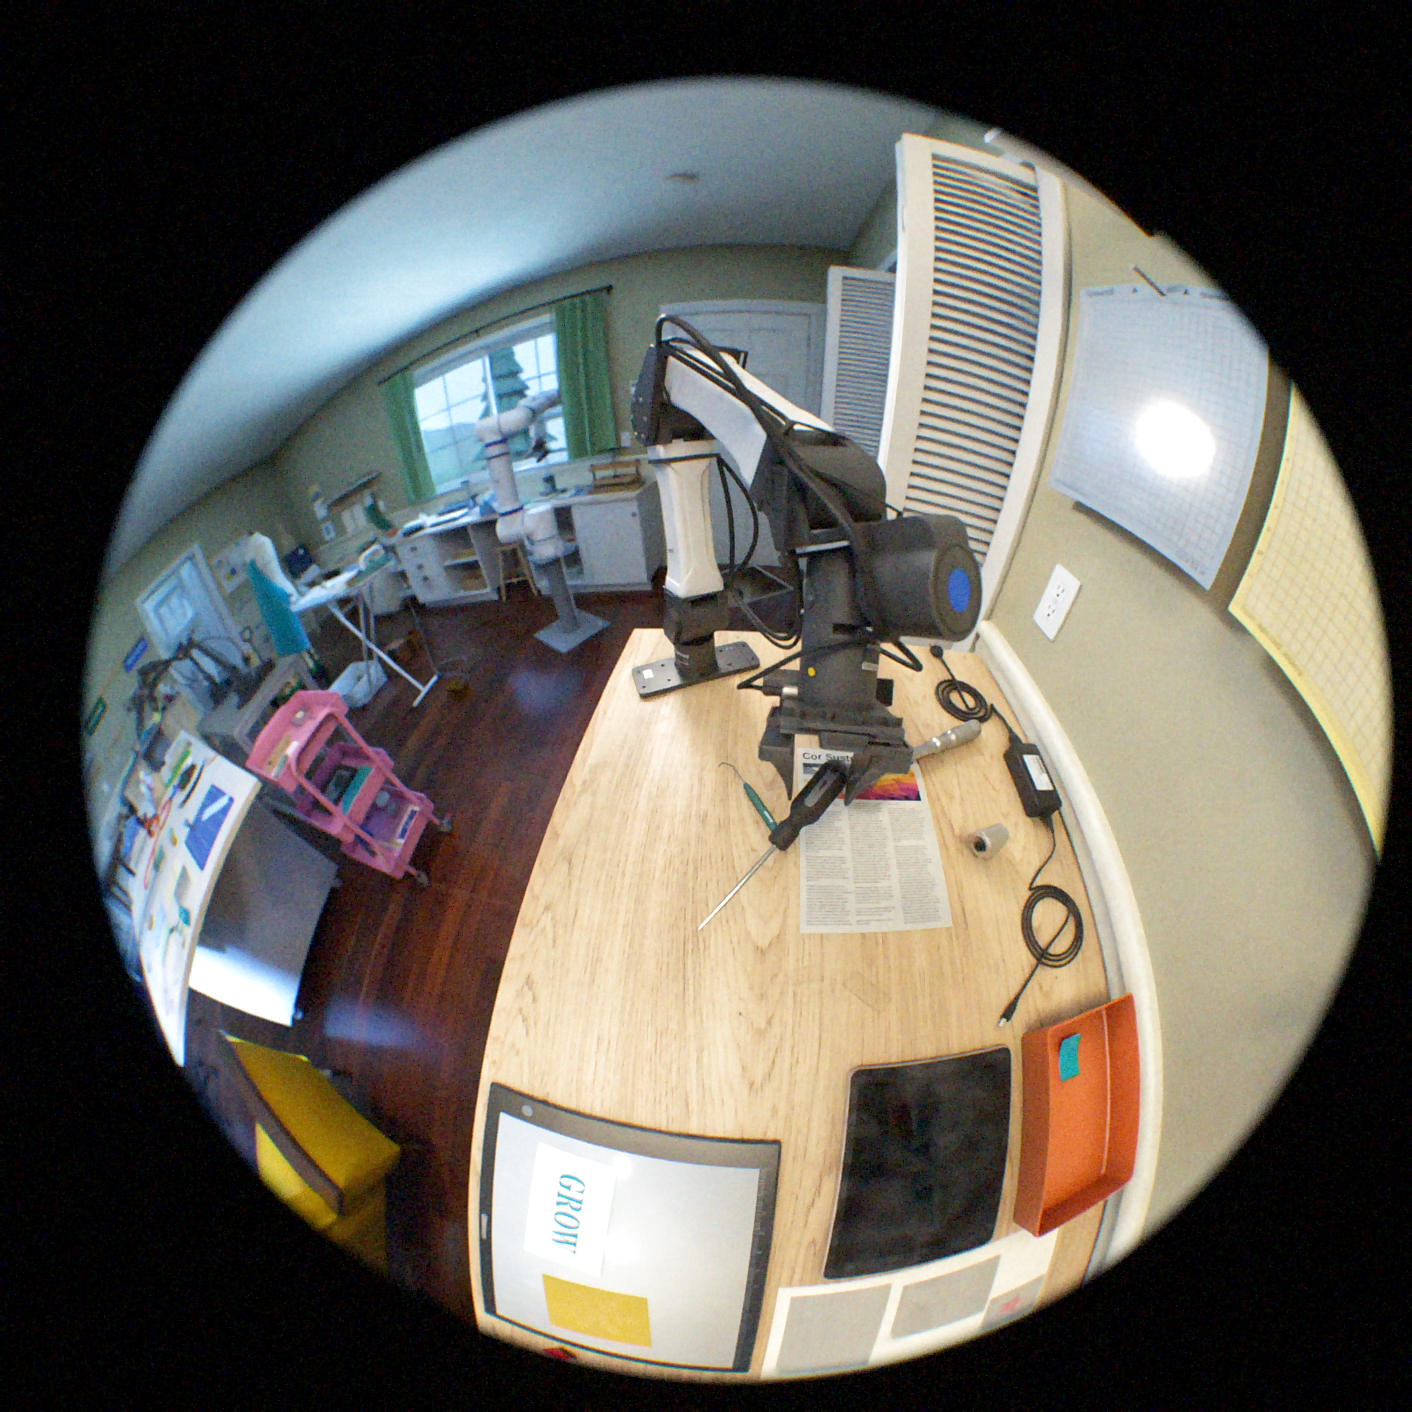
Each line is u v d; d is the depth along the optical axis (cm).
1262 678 11.2
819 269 117.3
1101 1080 15.9
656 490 246.2
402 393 148.1
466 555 242.8
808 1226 12.6
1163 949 19.1
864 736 22.4
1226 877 13.6
